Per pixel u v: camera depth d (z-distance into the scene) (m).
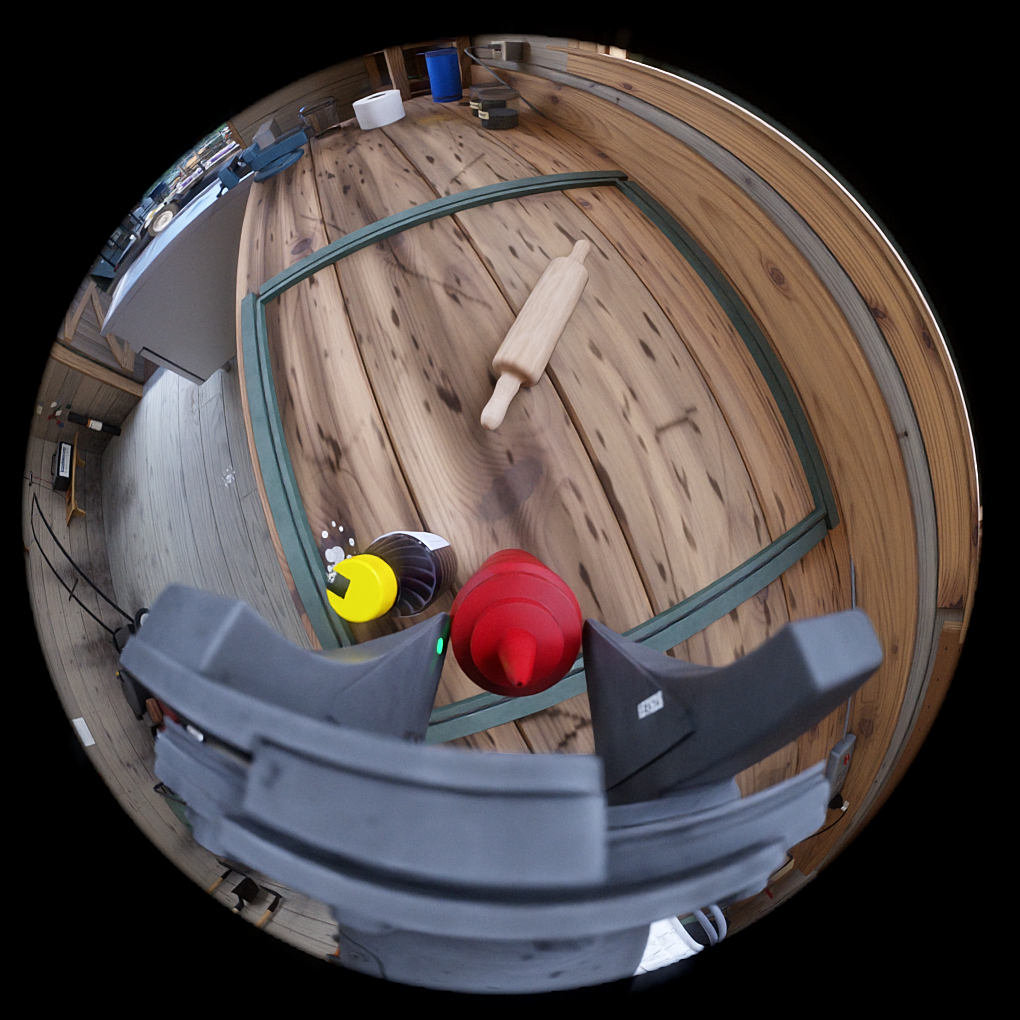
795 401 0.287
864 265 0.111
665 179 0.276
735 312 0.295
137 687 0.891
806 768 0.267
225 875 0.512
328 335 0.311
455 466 0.301
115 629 1.102
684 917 0.240
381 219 0.321
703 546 0.292
